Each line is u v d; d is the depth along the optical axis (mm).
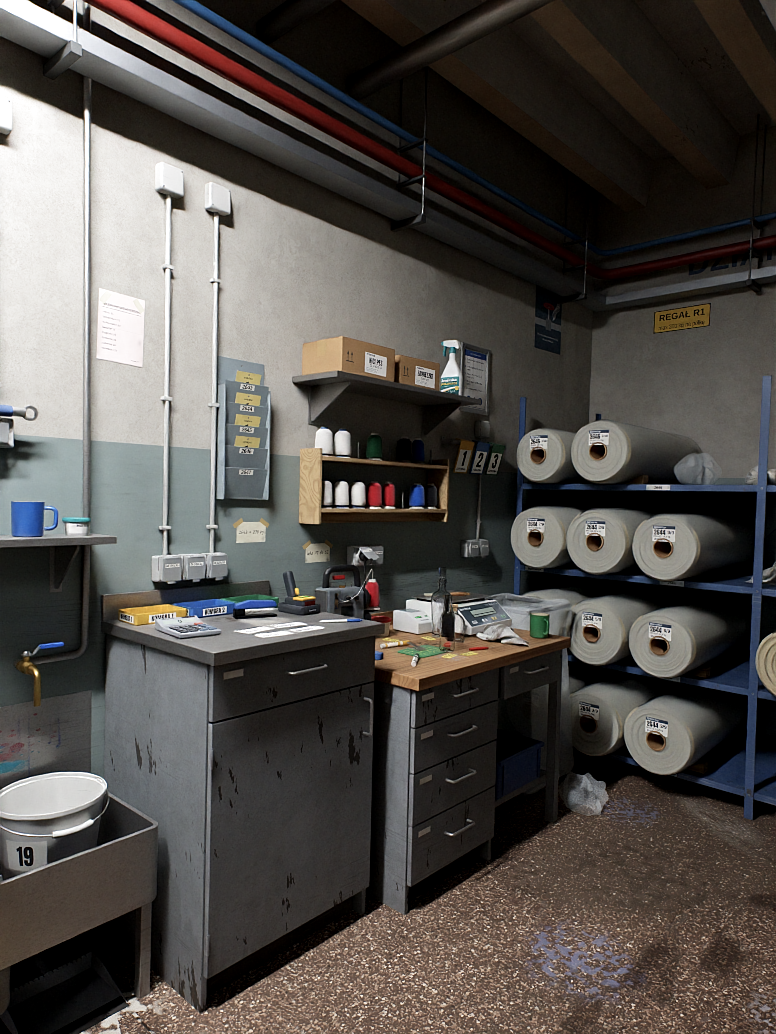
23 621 2030
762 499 3035
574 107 3533
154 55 2251
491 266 3657
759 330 3864
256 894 1960
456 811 2470
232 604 2364
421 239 3239
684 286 3967
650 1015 1903
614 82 3030
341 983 1990
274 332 2643
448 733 2405
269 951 2082
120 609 2201
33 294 2012
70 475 2109
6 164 1948
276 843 2004
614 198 4160
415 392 2894
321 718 2111
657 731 3220
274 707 1981
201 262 2403
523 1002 1935
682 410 4139
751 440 3895
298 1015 1867
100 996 1917
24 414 1948
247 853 1930
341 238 2873
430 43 2567
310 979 2003
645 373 4281
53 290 2051
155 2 2247
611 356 4423
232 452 2485
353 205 2914
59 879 1717
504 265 3598
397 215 2992
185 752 1904
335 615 2384
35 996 1916
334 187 2737
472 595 3195
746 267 3904
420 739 2304
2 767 2003
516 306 3847
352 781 2222
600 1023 1868
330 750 2144
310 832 2099
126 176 2198
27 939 1669
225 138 2385
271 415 2650
